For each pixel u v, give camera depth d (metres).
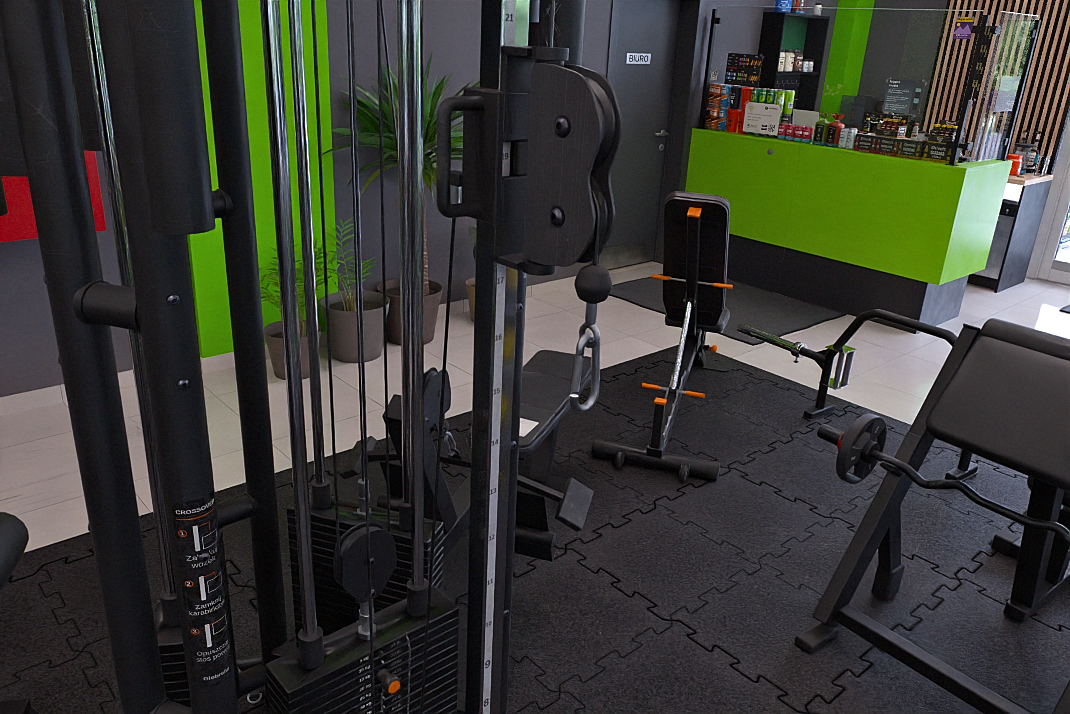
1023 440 2.333
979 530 3.284
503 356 1.065
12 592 2.672
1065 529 2.229
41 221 1.083
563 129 0.866
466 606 2.712
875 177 5.450
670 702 2.363
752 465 3.697
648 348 5.007
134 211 1.028
